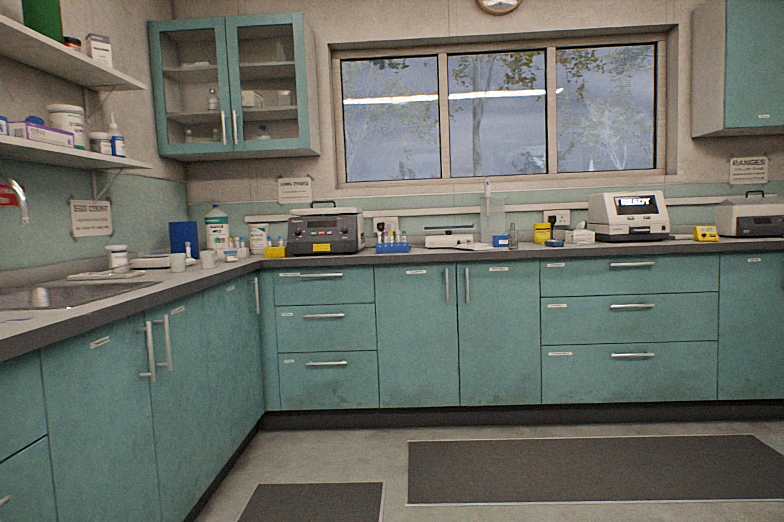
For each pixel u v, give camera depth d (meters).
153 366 1.384
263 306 2.465
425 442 2.373
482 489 1.953
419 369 2.459
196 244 2.595
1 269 1.637
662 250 2.317
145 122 2.567
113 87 2.111
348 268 2.428
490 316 2.420
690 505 1.800
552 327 2.412
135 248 2.430
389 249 2.483
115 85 2.074
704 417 2.487
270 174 2.981
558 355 2.424
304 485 2.036
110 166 2.056
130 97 2.437
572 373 2.429
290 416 2.578
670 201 2.878
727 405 2.477
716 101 2.604
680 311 2.379
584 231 2.566
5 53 1.652
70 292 1.634
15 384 0.961
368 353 2.463
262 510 1.873
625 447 2.244
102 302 1.266
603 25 2.823
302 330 2.466
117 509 1.268
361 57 3.024
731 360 2.390
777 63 2.502
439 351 2.447
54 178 1.896
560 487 1.945
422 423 2.552
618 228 2.512
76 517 1.117
